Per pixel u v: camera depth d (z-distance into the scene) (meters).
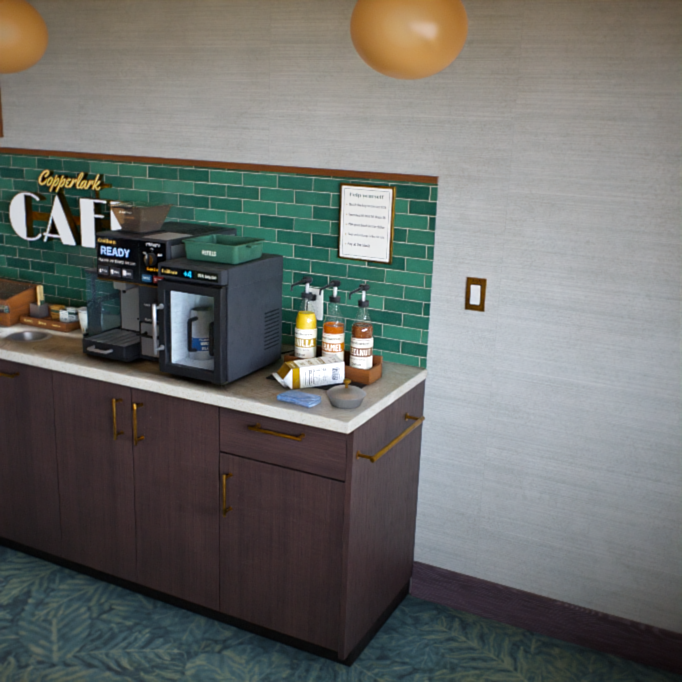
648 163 2.514
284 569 2.718
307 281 2.842
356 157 2.934
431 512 3.113
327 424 2.468
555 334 2.756
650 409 2.671
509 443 2.913
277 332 2.948
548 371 2.794
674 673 2.809
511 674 2.777
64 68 3.425
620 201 2.573
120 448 2.928
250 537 2.752
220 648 2.856
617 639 2.876
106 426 2.935
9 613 3.005
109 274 2.930
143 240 2.831
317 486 2.587
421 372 2.942
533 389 2.831
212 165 3.191
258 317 2.819
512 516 2.969
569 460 2.829
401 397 2.805
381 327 3.026
